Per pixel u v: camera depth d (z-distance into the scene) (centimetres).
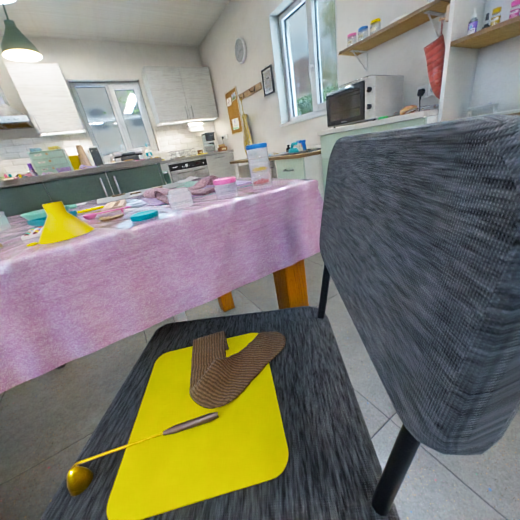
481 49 133.8
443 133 16.9
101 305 41.8
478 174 13.9
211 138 420.0
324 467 31.1
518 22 102.5
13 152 320.5
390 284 23.2
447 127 16.7
